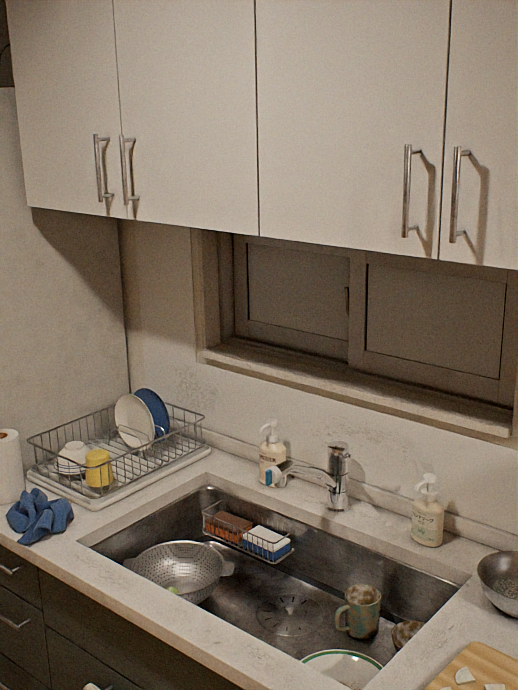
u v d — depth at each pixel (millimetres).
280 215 1471
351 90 1311
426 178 1264
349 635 1765
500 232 1207
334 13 1297
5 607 1984
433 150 1244
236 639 1475
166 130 1605
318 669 1650
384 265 1835
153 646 1598
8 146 1969
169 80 1566
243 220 1532
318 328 2059
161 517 2013
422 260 1769
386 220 1329
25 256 2064
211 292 2165
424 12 1199
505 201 1190
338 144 1353
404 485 1874
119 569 1697
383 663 1677
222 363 2173
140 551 1974
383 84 1272
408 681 1363
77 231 2176
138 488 2021
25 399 2145
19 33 1830
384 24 1245
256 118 1453
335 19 1298
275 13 1370
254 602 1884
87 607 1727
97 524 1874
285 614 1837
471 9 1152
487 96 1169
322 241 1424
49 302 2148
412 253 1313
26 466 2188
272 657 1427
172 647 1556
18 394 2125
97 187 1723
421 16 1203
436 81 1213
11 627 1990
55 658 1880
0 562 1941
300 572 1969
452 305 1755
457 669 1355
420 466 1831
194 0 1477
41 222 2083
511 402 1714
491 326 1708
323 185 1393
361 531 1822
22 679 2023
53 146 1852
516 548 1708
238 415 2178
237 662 1416
